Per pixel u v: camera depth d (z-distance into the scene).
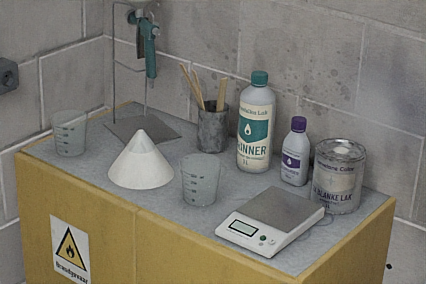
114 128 2.030
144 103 2.086
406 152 1.728
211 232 1.629
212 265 1.599
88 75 2.190
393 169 1.764
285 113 1.900
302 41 1.803
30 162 1.874
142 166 1.778
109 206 1.739
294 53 1.827
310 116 1.858
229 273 1.576
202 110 1.899
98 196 1.752
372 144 1.777
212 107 1.962
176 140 1.992
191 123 2.082
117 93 2.237
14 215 2.115
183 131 2.038
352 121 1.790
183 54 2.038
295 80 1.851
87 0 2.099
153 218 1.675
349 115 1.790
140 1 1.857
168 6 2.015
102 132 2.016
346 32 1.724
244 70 1.933
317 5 1.752
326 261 1.558
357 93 1.763
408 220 1.789
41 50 2.021
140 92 2.179
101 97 2.260
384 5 1.645
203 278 1.629
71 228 1.855
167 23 2.036
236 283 1.574
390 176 1.775
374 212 1.718
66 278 1.942
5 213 2.090
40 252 1.976
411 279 1.828
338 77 1.775
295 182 1.803
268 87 1.810
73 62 2.128
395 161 1.754
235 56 1.937
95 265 1.846
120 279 1.804
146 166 1.780
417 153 1.712
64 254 1.910
